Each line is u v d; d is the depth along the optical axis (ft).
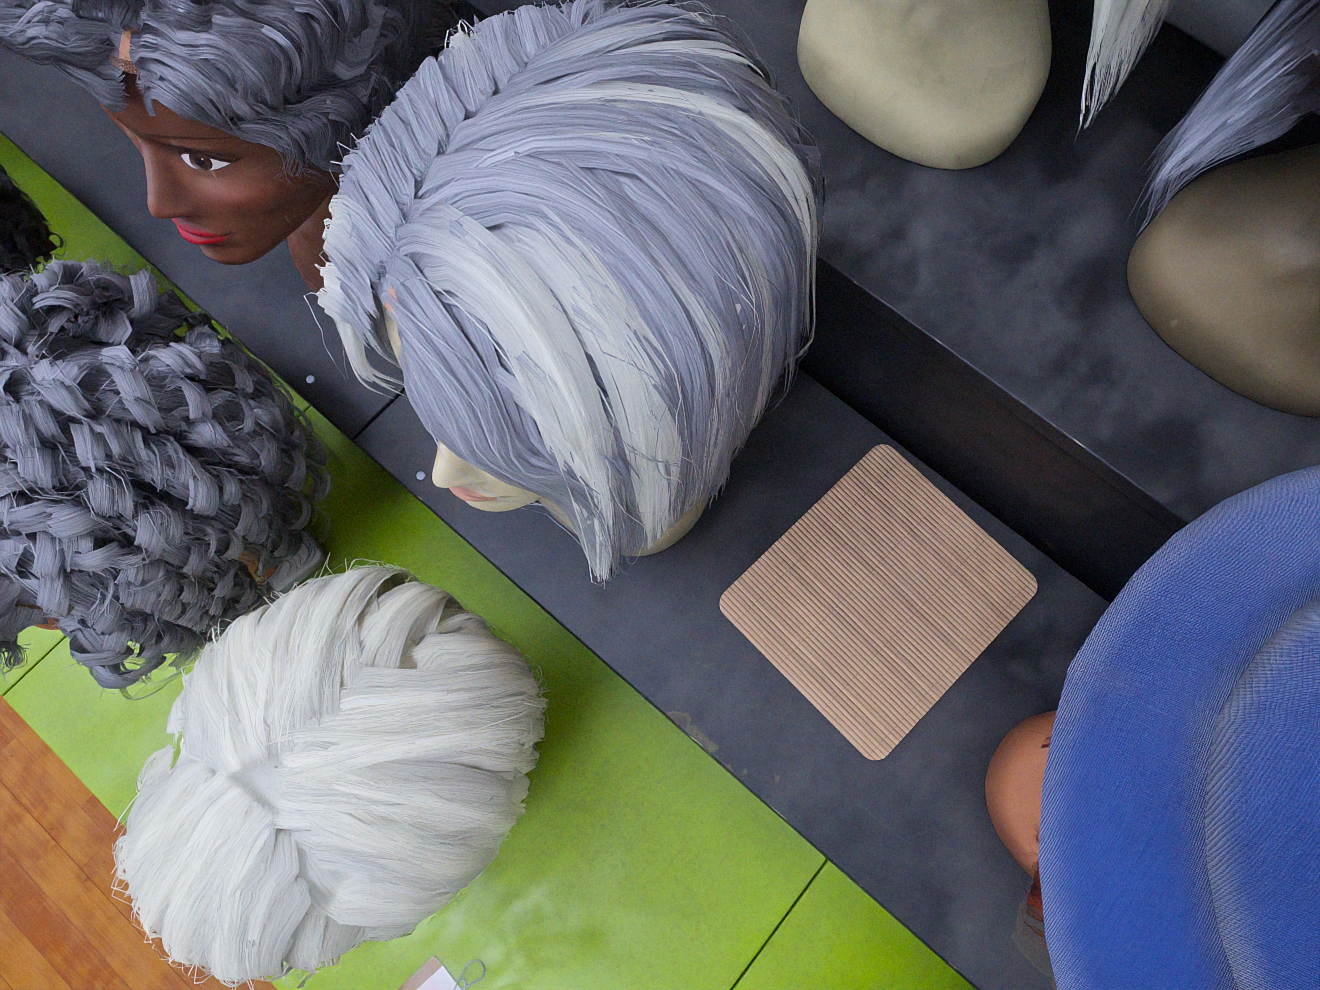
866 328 2.020
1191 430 1.788
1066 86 2.036
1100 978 1.054
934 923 1.932
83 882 5.025
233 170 1.536
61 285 1.616
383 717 1.419
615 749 2.409
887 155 1.973
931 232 1.916
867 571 2.152
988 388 1.841
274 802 1.385
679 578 2.150
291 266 2.389
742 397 1.356
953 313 1.858
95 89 1.333
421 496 2.203
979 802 2.007
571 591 2.137
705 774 2.393
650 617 2.121
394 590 1.633
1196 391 1.813
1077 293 1.877
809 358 2.311
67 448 1.542
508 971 2.245
